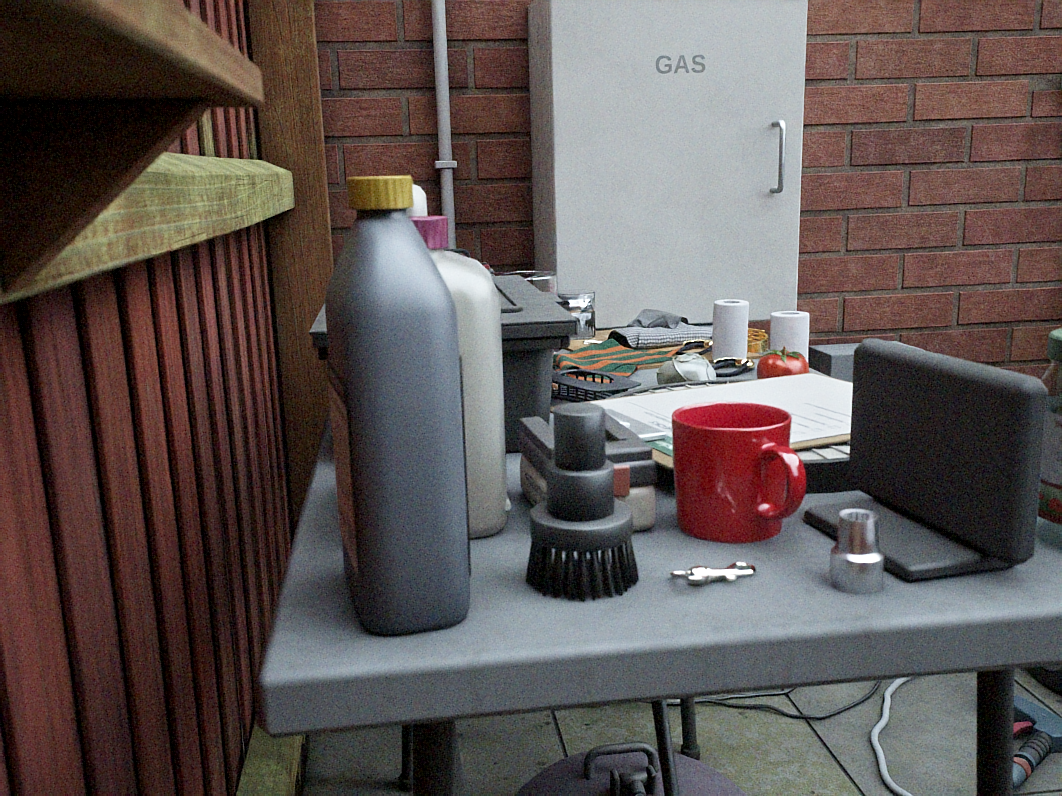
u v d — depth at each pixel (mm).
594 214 1539
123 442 756
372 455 526
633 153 1527
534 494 737
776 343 1186
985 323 1907
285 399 1715
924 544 630
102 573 694
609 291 1569
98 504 698
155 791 783
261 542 1408
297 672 521
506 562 652
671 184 1545
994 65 1798
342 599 603
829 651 553
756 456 655
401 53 1662
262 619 1383
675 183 1545
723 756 1719
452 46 1672
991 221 1861
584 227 1542
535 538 602
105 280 737
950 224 1852
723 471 659
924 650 561
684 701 1683
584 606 583
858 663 557
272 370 1616
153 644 815
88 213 407
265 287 1587
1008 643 567
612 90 1503
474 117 1699
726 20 1503
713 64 1514
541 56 1553
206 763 976
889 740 1755
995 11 1777
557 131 1505
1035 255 1887
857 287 1856
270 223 1649
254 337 1465
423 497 536
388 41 1657
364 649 538
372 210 540
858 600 581
